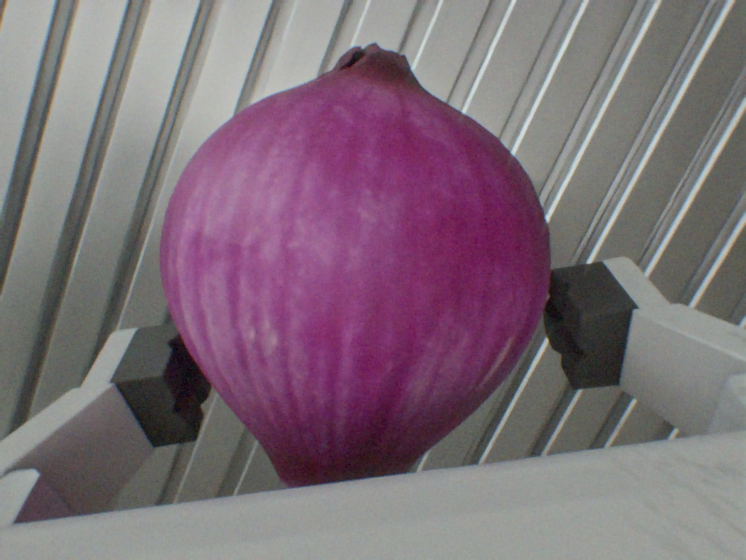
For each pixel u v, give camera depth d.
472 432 0.296
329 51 0.248
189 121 0.255
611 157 0.258
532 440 0.297
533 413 0.293
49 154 0.259
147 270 0.273
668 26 0.244
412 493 0.053
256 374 0.074
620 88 0.251
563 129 0.255
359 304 0.066
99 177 0.262
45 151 0.258
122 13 0.243
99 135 0.263
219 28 0.244
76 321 0.280
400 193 0.067
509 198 0.076
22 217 0.267
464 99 0.263
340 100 0.074
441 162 0.070
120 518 0.056
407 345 0.069
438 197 0.068
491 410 0.294
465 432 0.296
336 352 0.068
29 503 0.069
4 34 0.245
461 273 0.068
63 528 0.056
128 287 0.288
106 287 0.275
